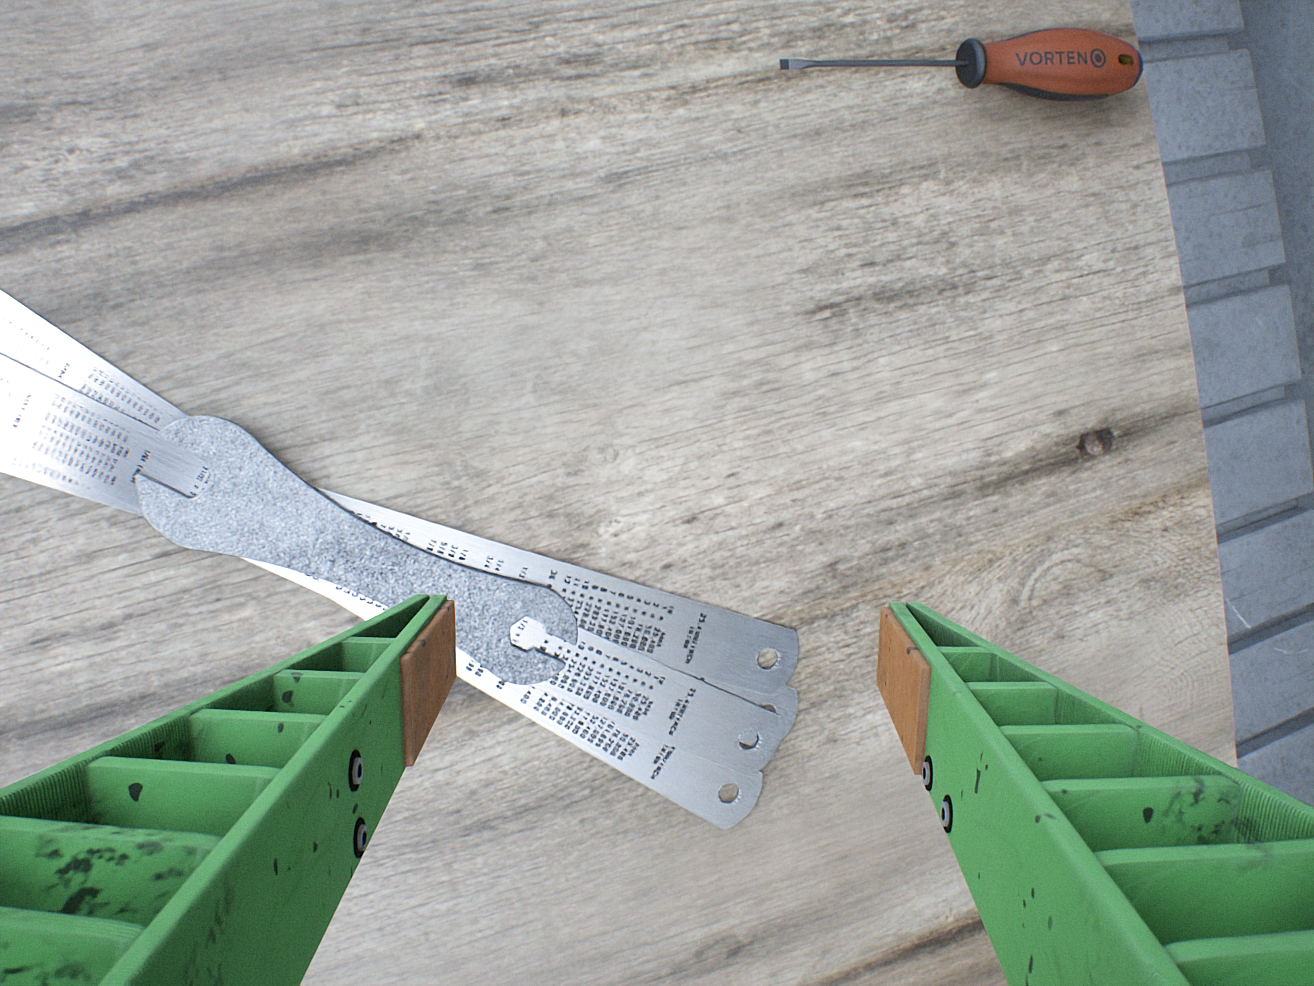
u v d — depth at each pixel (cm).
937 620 13.8
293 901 8.5
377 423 37.4
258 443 35.7
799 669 42.4
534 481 39.0
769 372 40.8
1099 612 45.8
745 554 41.3
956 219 42.1
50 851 7.5
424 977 39.9
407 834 39.2
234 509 35.7
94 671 35.8
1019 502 44.2
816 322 41.1
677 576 40.7
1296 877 7.5
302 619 37.4
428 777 39.1
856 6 40.2
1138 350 44.9
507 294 38.1
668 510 40.4
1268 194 46.1
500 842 40.1
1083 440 44.7
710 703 41.2
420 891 39.5
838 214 40.8
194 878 7.0
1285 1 52.4
